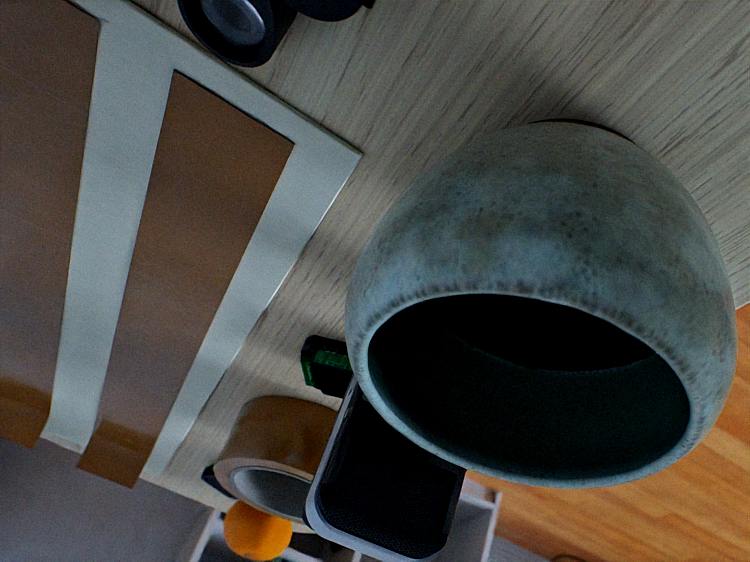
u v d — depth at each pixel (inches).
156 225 12.88
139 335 16.48
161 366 17.53
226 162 11.14
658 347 6.95
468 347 11.20
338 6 7.59
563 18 8.17
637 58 8.37
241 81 9.79
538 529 94.89
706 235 7.69
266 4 7.91
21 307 16.61
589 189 7.00
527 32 8.40
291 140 10.48
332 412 17.62
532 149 7.48
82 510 73.86
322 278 13.31
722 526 81.39
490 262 6.73
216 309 14.78
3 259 15.04
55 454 74.36
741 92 8.43
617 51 8.35
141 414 20.38
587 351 11.25
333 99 9.84
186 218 12.51
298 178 11.11
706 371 7.34
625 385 10.66
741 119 8.72
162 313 15.43
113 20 9.43
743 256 10.55
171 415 20.02
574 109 9.12
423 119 9.78
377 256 7.60
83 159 11.86
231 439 17.57
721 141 9.04
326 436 17.29
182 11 8.34
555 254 6.63
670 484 75.94
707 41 8.02
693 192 9.79
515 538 99.57
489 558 98.62
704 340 7.15
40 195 12.89
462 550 88.05
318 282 13.45
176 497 79.38
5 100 11.08
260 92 9.89
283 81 9.77
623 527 87.98
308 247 12.65
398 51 9.00
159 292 14.73
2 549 68.93
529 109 9.27
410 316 10.41
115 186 12.26
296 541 83.92
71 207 12.99
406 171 10.64
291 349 15.74
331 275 13.18
